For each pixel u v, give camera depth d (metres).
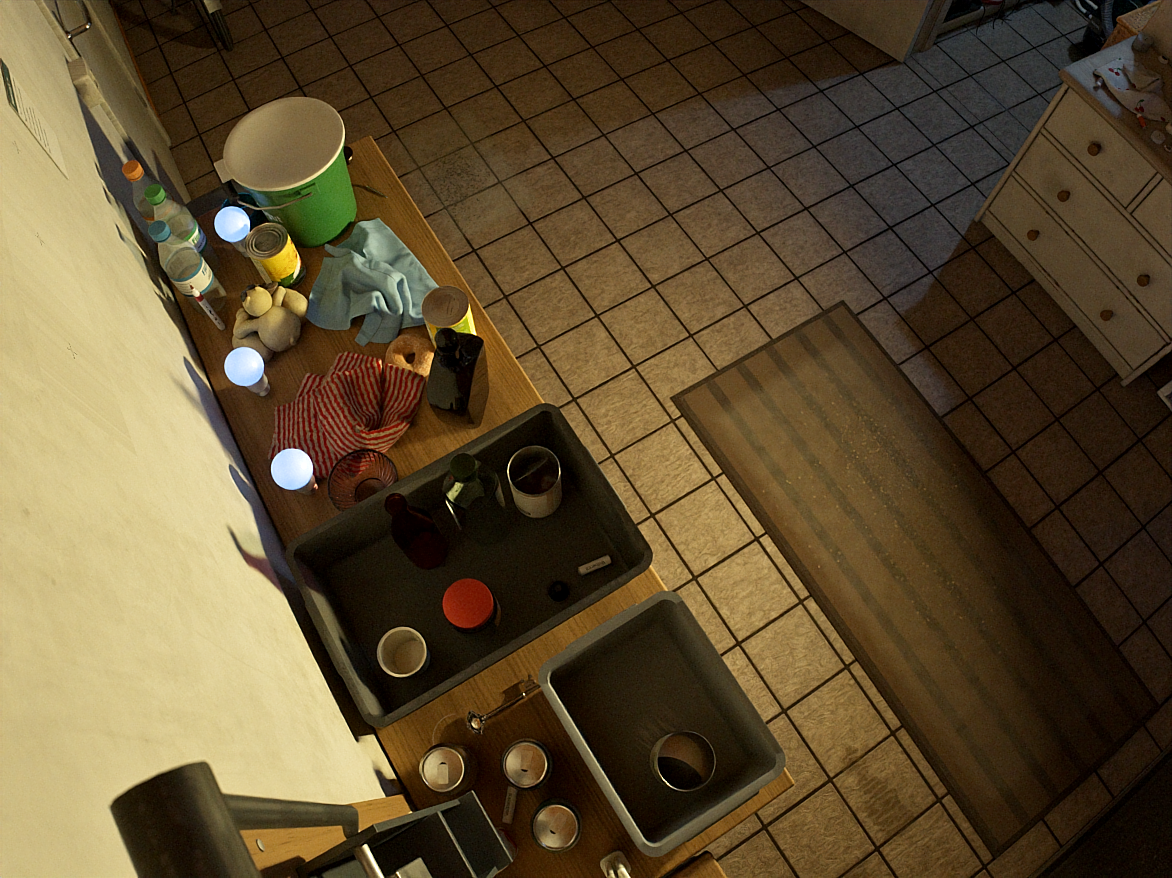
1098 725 1.922
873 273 2.462
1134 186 1.952
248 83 2.754
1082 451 2.237
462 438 1.242
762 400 2.273
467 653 1.108
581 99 2.727
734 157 2.635
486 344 1.308
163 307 1.211
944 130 2.720
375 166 1.454
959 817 1.841
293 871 0.503
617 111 2.707
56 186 0.891
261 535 1.079
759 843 1.819
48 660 0.393
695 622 1.008
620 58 2.814
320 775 0.746
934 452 2.220
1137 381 2.335
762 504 2.150
